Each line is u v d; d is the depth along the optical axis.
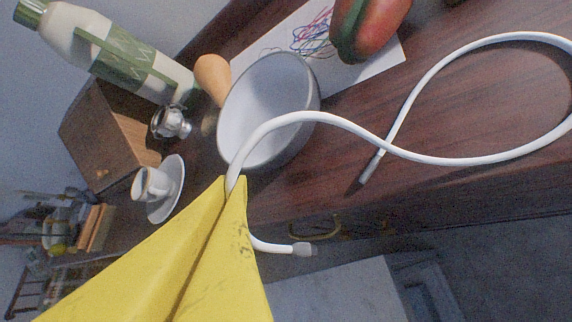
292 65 0.310
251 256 0.065
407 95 0.222
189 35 0.524
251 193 0.314
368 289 0.320
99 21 0.371
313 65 0.315
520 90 0.171
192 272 0.075
